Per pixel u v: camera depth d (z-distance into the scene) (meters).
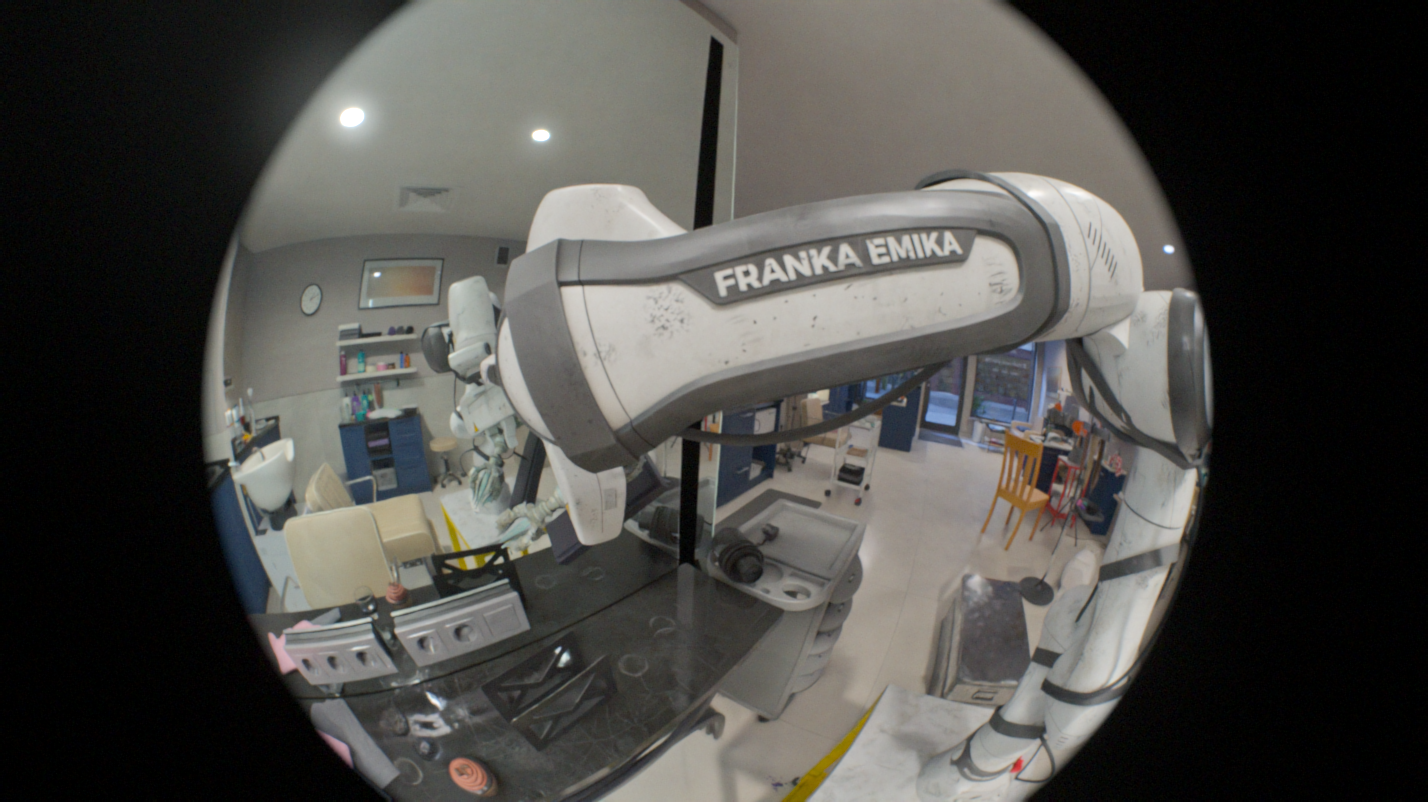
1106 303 0.071
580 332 0.103
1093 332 0.095
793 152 1.467
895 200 0.076
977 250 0.074
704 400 0.112
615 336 0.103
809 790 0.433
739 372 0.104
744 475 3.113
